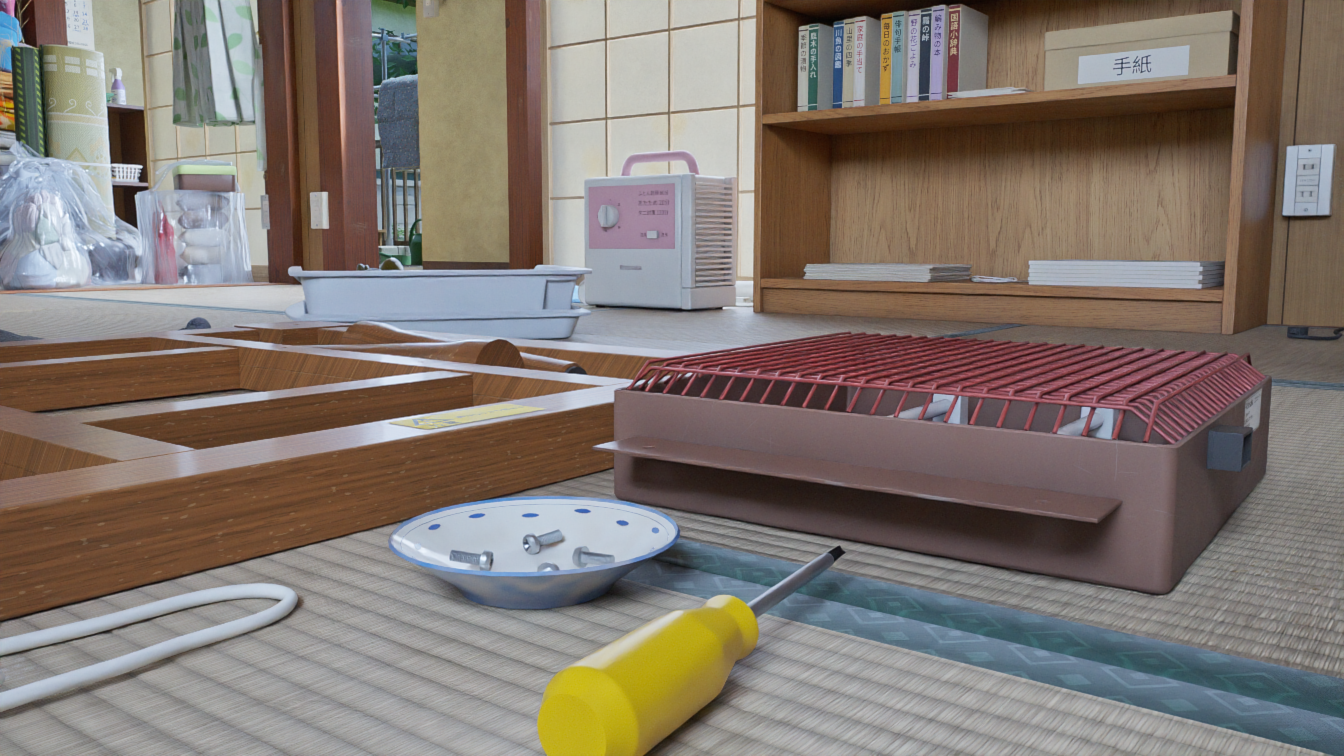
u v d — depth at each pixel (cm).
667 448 54.6
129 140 582.8
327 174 357.0
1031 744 30.7
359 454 52.5
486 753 30.1
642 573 46.4
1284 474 66.7
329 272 148.4
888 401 80.4
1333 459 71.3
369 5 355.6
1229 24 170.3
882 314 206.0
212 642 37.9
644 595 43.6
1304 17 184.7
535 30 448.3
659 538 45.3
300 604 42.5
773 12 217.7
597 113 290.1
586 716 27.6
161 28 423.5
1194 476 46.1
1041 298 187.1
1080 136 207.2
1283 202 186.7
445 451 56.8
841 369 57.4
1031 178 213.7
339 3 346.6
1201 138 194.3
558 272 158.9
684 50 270.7
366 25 355.2
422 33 483.8
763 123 217.2
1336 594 43.8
